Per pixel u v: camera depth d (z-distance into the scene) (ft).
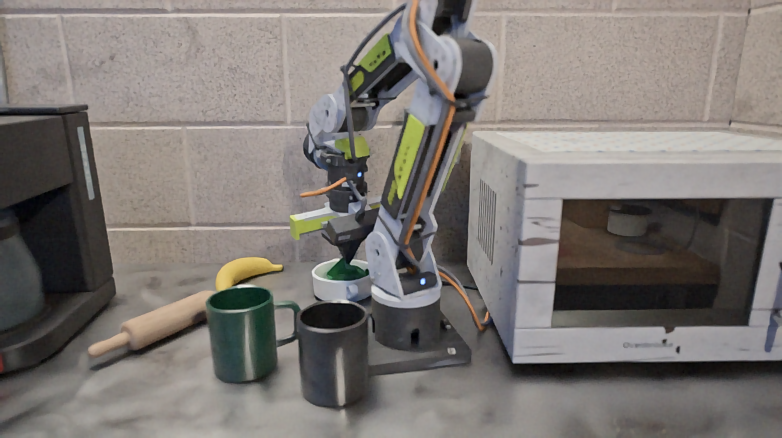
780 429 1.724
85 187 2.472
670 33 3.061
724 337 2.030
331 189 2.495
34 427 1.745
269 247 3.381
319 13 3.009
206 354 2.214
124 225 3.334
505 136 2.630
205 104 3.129
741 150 2.058
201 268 3.250
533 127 3.197
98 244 2.586
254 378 2.010
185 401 1.886
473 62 1.660
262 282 3.017
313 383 1.834
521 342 2.022
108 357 2.192
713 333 2.024
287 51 3.056
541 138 2.529
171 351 2.240
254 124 3.175
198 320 2.457
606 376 2.039
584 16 3.027
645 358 2.049
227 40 3.032
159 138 3.179
